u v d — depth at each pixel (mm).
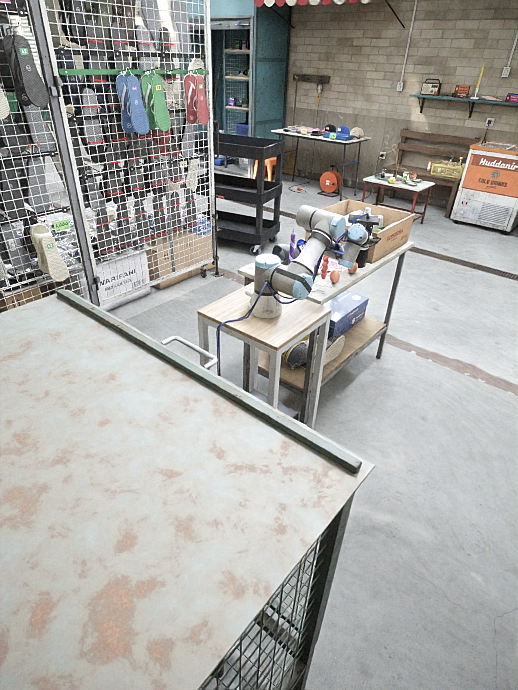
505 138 4889
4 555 571
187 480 681
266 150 3557
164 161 2895
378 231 2155
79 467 695
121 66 2450
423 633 1431
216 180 4330
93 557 573
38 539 591
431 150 5346
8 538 591
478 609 1500
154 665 474
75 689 454
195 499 652
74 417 789
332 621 1453
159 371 910
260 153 3533
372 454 2073
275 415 787
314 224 1489
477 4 4557
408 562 1632
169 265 3292
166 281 3450
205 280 3600
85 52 2270
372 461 2037
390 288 3586
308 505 650
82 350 965
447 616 1477
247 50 5878
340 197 5711
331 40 5645
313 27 5722
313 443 736
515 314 3282
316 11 5614
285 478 690
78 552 578
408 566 1619
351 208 2444
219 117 7281
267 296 1544
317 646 1390
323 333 1689
